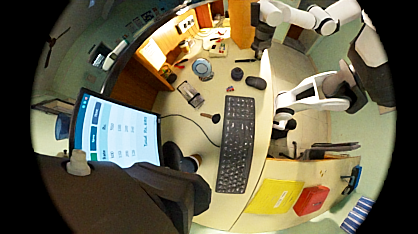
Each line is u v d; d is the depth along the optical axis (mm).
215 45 409
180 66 430
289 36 1307
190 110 367
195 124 348
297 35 1067
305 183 168
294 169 216
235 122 305
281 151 844
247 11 166
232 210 220
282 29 873
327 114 674
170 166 303
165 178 59
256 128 302
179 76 434
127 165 103
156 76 269
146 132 192
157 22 129
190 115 362
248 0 109
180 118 367
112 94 169
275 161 252
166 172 71
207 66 304
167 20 155
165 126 373
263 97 324
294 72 1047
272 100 313
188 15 355
